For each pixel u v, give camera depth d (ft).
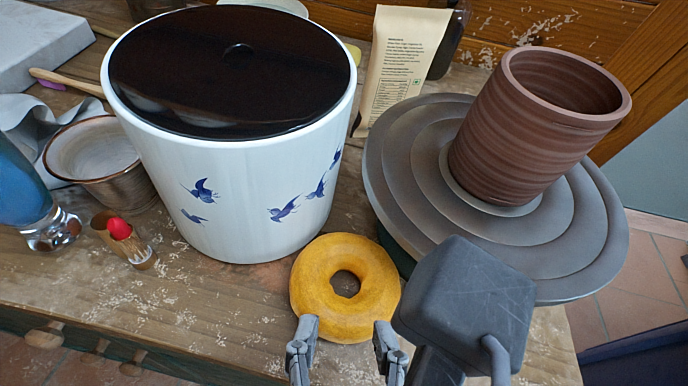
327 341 0.938
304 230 0.989
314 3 1.923
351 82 0.769
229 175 0.667
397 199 0.815
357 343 0.944
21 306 0.911
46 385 2.906
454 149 0.858
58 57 1.503
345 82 0.754
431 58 1.129
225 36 0.812
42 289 0.939
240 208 0.767
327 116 0.683
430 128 0.997
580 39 1.755
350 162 1.374
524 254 0.759
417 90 1.228
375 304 0.896
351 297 1.025
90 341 2.146
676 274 4.377
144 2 1.707
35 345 1.129
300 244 1.047
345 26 1.983
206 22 0.841
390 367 0.557
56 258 0.995
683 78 2.131
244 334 0.924
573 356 0.996
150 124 0.615
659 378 2.153
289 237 0.960
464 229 0.786
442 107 1.069
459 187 0.863
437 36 1.083
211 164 0.639
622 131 2.485
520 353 0.221
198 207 0.777
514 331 0.228
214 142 0.603
